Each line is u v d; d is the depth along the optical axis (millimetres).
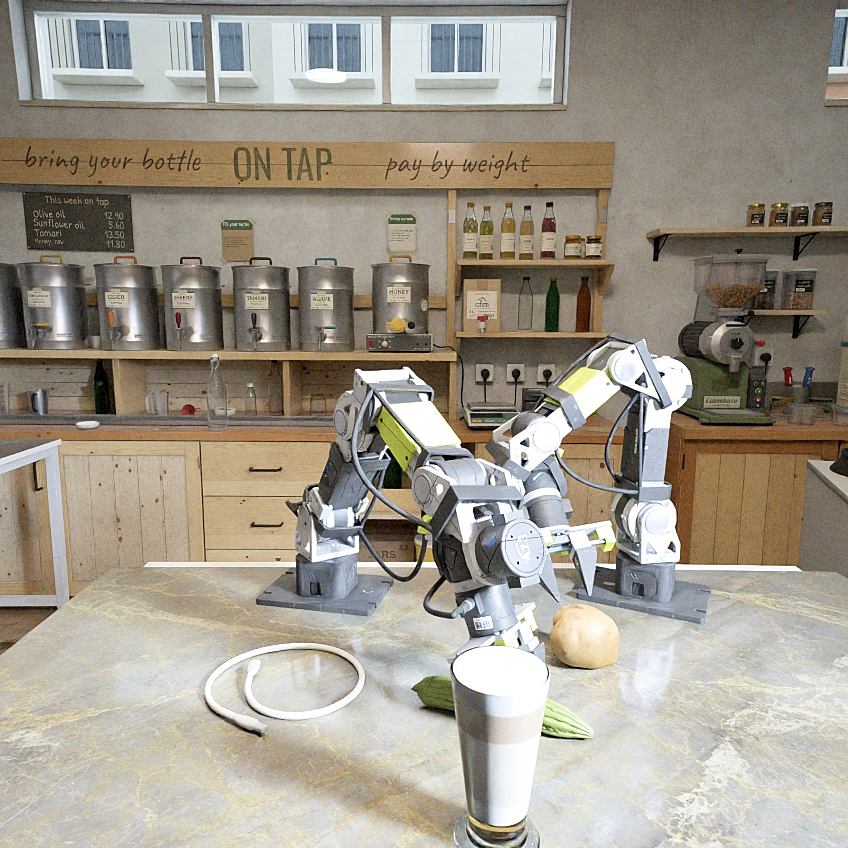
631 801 602
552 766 645
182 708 737
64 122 3126
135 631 914
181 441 2735
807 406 3277
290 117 3108
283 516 2781
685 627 932
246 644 877
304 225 3184
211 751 666
